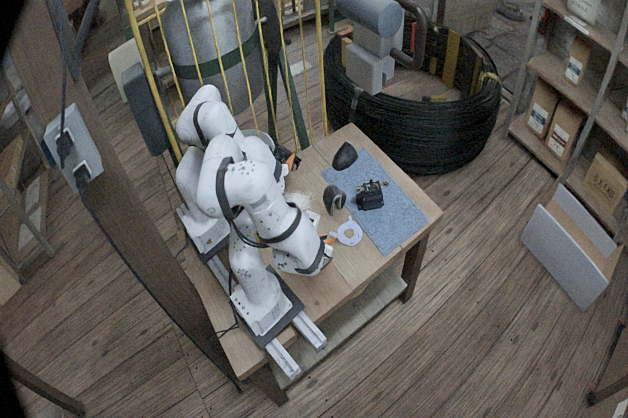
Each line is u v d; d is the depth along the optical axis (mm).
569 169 1925
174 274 837
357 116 1988
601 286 1370
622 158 1812
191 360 1504
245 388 1439
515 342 1511
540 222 1661
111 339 1525
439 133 1878
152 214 2044
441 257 1824
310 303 1029
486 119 1976
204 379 1452
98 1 393
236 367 908
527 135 2253
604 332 1454
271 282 930
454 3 2938
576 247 1471
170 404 1360
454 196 2067
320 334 929
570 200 1884
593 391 1194
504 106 2618
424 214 1209
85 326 1549
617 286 1607
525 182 2123
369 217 1202
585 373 1343
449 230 1922
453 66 2597
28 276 1703
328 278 1077
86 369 1393
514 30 3608
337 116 2151
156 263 771
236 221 797
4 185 1273
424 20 754
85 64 3797
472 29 3406
